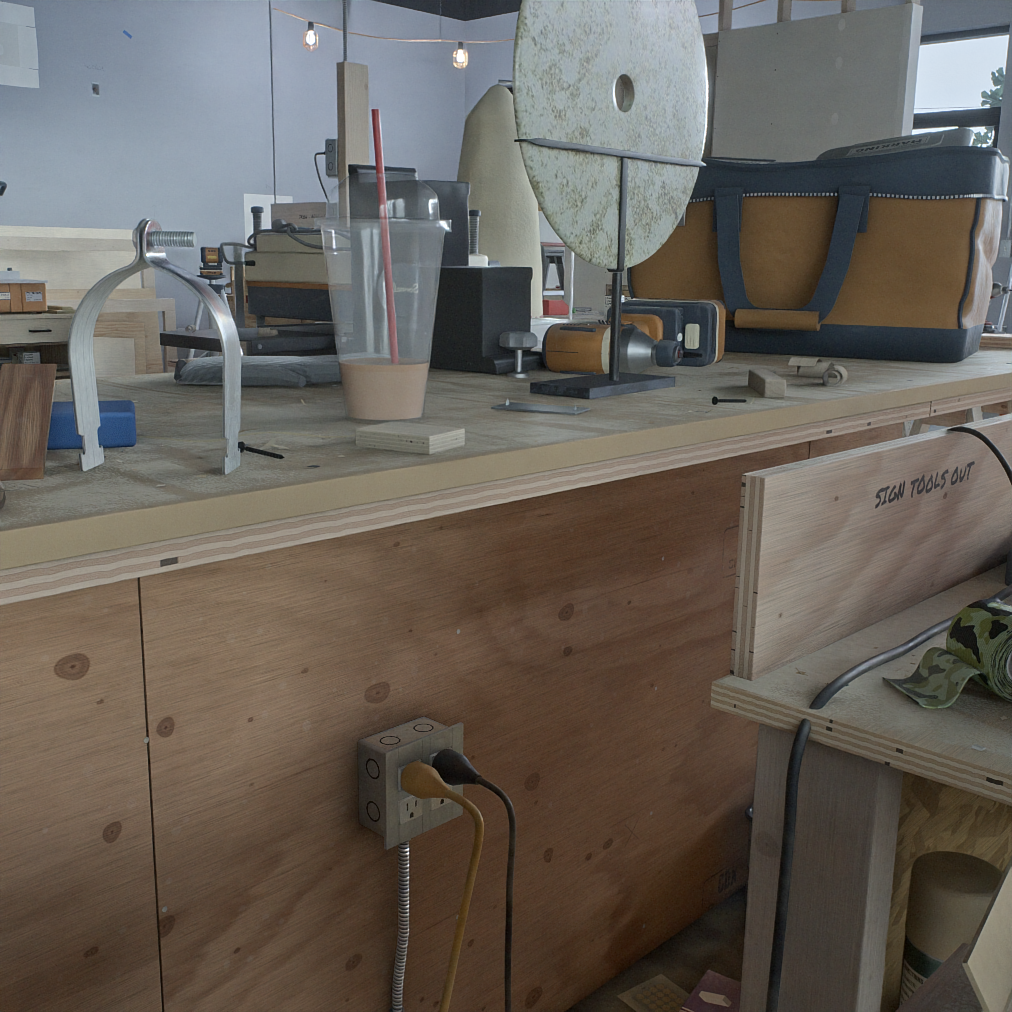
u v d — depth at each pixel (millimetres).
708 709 1795
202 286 650
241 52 9384
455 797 1191
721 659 1799
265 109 9632
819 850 757
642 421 910
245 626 1126
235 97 9410
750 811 1848
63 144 8449
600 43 1014
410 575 1278
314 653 1195
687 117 1145
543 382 1086
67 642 992
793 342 1578
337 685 1226
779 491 749
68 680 999
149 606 1045
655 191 1119
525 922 1538
